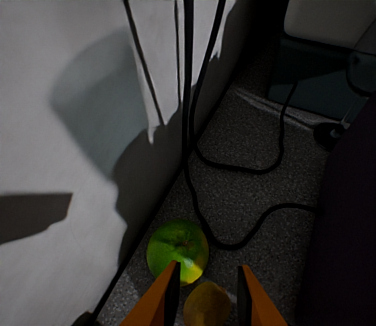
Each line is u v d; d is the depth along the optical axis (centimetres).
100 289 30.7
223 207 38.0
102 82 18.8
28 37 12.7
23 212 16.1
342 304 18.7
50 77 14.6
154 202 37.9
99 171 22.3
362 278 17.3
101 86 18.8
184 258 27.8
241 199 38.6
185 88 22.3
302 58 40.6
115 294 31.7
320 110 46.5
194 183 40.4
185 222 30.8
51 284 21.4
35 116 14.6
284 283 31.9
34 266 18.7
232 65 53.2
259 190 39.4
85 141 19.3
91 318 31.2
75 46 15.5
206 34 34.2
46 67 14.2
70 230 21.3
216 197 38.9
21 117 13.8
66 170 18.5
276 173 41.0
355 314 17.0
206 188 39.8
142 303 8.3
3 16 11.4
